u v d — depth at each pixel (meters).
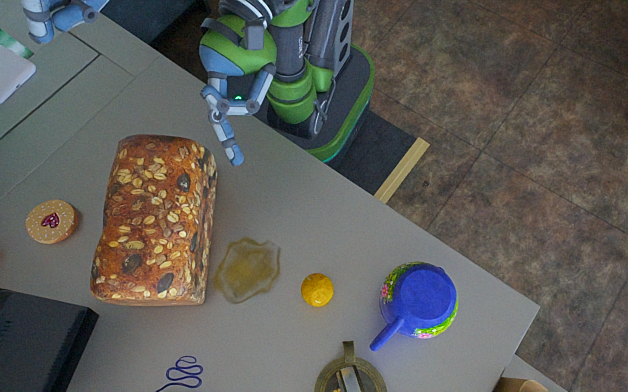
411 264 0.567
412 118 1.750
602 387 1.385
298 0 0.531
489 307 0.646
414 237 0.687
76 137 0.766
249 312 0.650
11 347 0.516
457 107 1.763
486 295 0.652
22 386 0.551
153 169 0.603
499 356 0.622
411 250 0.679
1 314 0.491
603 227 1.569
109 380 0.622
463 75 1.818
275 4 0.521
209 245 0.672
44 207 0.704
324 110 0.842
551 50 1.850
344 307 0.650
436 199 1.621
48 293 0.668
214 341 0.637
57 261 0.686
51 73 0.814
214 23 0.499
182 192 0.598
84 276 0.676
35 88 0.803
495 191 1.628
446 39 1.887
